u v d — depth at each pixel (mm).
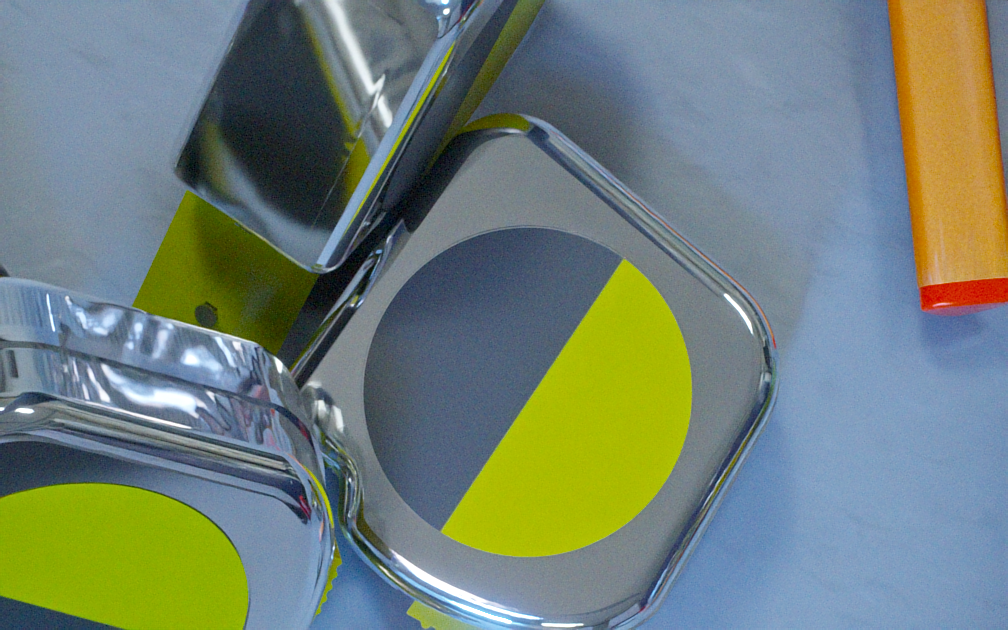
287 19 306
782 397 359
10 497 286
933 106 350
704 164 361
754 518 358
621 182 336
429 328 335
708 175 361
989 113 350
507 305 334
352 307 335
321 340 336
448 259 335
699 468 332
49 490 287
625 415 333
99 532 292
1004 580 358
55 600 298
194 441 289
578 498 333
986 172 349
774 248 360
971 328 360
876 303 360
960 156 349
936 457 359
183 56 362
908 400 359
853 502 358
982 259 348
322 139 313
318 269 325
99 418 284
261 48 310
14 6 362
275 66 310
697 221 360
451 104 327
